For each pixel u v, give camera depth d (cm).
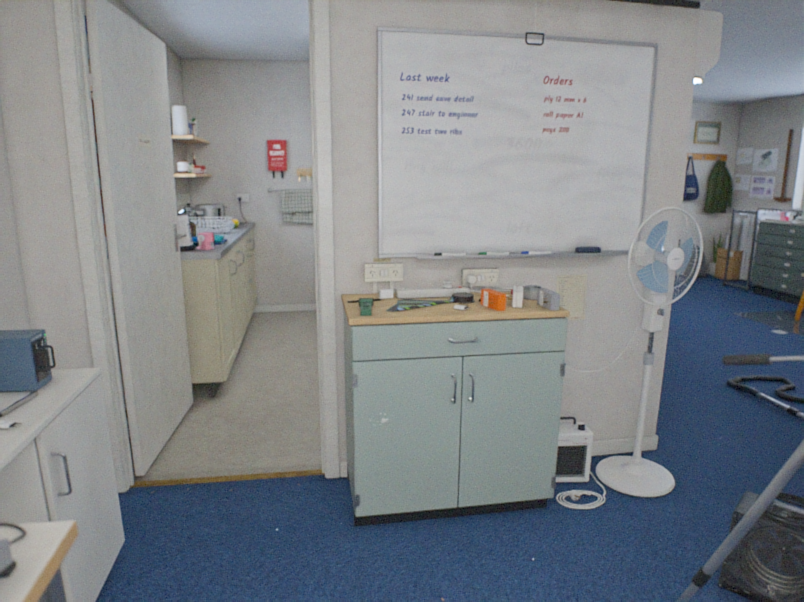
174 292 299.3
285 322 521.2
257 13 361.3
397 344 195.3
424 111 221.4
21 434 131.8
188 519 218.7
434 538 208.8
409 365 197.9
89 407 169.5
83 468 162.7
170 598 176.2
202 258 322.3
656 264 230.4
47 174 204.8
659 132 240.6
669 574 187.7
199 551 199.6
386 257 231.9
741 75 548.0
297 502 231.7
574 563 194.3
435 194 229.7
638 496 235.9
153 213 267.8
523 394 208.0
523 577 187.6
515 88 225.2
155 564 192.1
